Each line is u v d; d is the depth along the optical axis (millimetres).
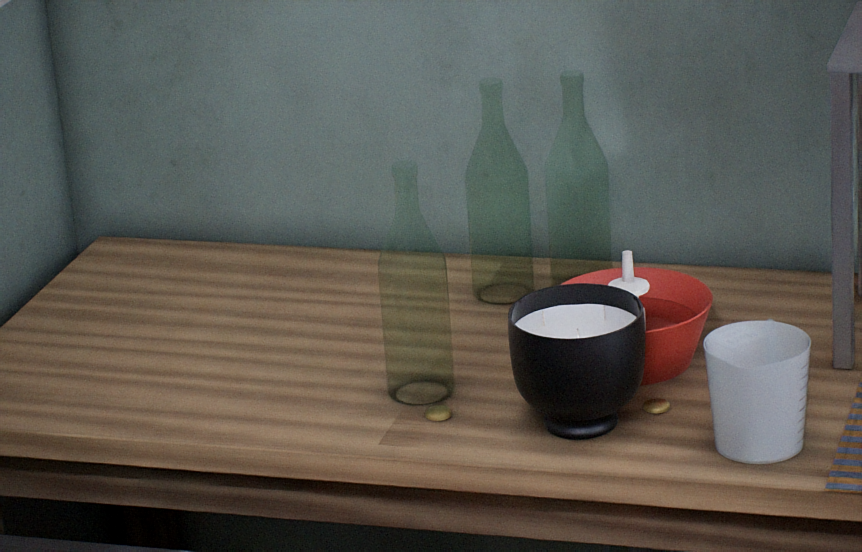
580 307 3101
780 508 2918
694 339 3184
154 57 3656
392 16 3526
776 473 2937
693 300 3259
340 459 3062
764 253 3502
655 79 3451
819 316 3339
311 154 3643
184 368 3321
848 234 3114
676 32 3417
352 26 3549
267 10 3576
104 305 3537
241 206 3708
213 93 3651
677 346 3159
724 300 3408
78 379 3312
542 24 3467
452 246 3635
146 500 3221
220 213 3723
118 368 3336
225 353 3357
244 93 3637
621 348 2979
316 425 3137
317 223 3683
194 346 3385
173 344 3396
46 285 3619
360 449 3067
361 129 3606
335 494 3137
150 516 3864
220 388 3256
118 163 3740
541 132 3528
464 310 3436
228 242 3738
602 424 3050
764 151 3445
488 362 3275
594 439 3050
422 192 3616
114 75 3686
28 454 3190
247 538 3929
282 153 3656
